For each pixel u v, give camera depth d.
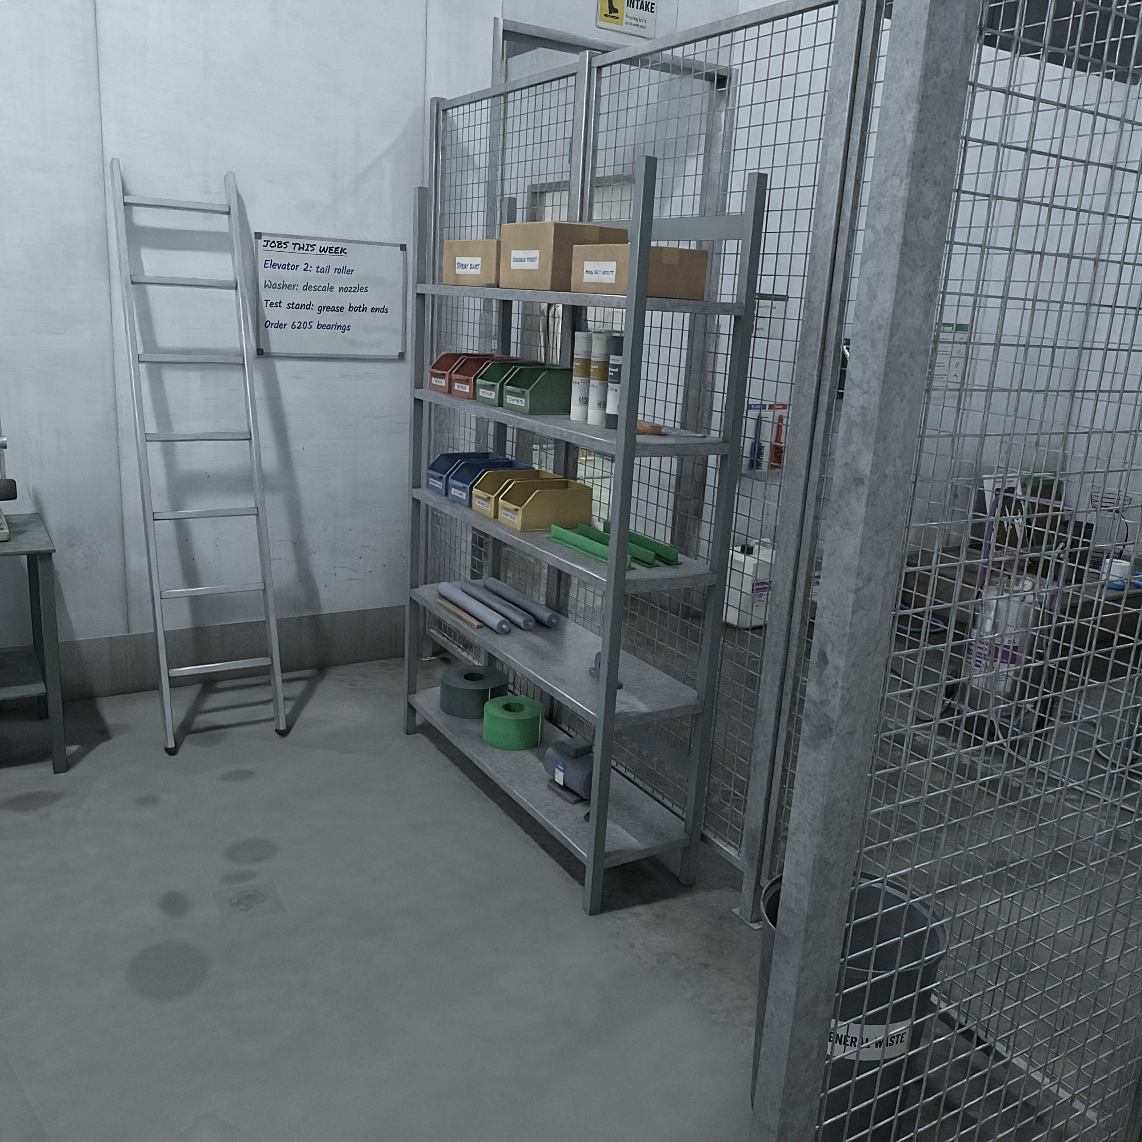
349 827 3.129
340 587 4.355
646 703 2.747
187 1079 2.115
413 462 3.535
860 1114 1.956
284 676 4.280
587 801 3.043
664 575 2.633
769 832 2.682
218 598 4.099
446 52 4.023
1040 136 5.867
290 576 4.230
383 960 2.525
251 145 3.746
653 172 2.290
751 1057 2.276
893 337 1.019
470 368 3.344
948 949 1.391
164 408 3.817
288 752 3.598
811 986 1.217
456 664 4.539
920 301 1.026
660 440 2.562
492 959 2.554
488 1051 2.245
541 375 2.913
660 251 2.481
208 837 3.025
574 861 3.019
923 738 4.056
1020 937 2.782
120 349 3.691
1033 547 6.373
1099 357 6.471
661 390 5.404
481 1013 2.361
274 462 4.078
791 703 2.578
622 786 3.150
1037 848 3.260
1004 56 5.566
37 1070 2.114
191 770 3.425
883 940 2.165
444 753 3.665
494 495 3.139
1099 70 10.568
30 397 3.583
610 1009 2.401
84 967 2.432
